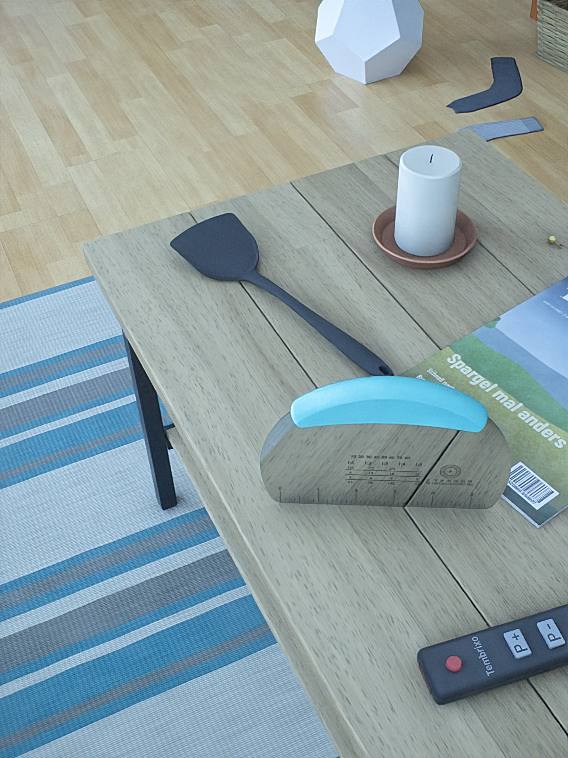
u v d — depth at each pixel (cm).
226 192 197.3
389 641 71.9
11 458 145.4
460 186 115.7
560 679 69.2
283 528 79.8
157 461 129.6
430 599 74.4
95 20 260.8
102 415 151.4
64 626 124.2
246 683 117.7
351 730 67.2
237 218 108.5
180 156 208.0
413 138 210.6
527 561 76.7
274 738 112.5
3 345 164.1
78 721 114.6
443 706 68.0
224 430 87.9
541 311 97.9
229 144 211.0
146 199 196.3
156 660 120.3
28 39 253.6
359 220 111.1
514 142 208.4
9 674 119.4
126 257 107.3
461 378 91.2
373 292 101.6
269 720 114.2
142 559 131.5
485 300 100.1
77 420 150.8
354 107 221.3
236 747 111.8
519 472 82.7
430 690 67.9
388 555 77.5
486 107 219.5
